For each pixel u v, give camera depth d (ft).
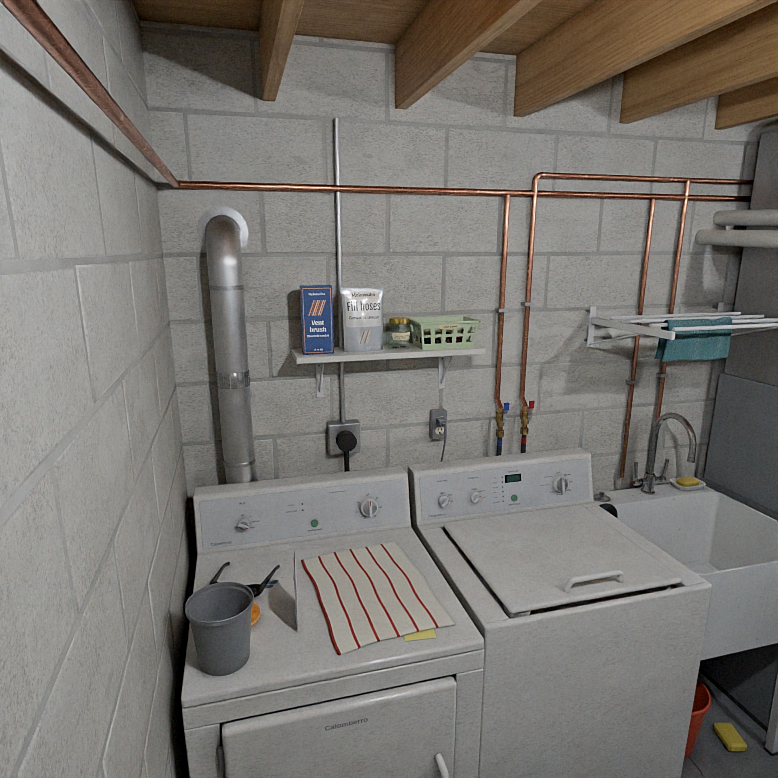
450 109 5.800
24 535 1.655
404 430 6.567
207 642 3.855
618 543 5.610
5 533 1.529
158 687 3.594
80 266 2.459
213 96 5.208
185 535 5.648
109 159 3.239
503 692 4.672
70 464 2.131
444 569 5.330
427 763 4.374
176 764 4.093
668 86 5.590
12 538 1.571
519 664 4.642
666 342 5.851
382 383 6.349
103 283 2.859
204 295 5.617
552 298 6.647
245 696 3.892
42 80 2.128
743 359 7.027
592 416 7.213
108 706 2.417
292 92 5.376
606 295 6.831
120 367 3.119
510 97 5.933
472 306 6.406
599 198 6.426
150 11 4.746
